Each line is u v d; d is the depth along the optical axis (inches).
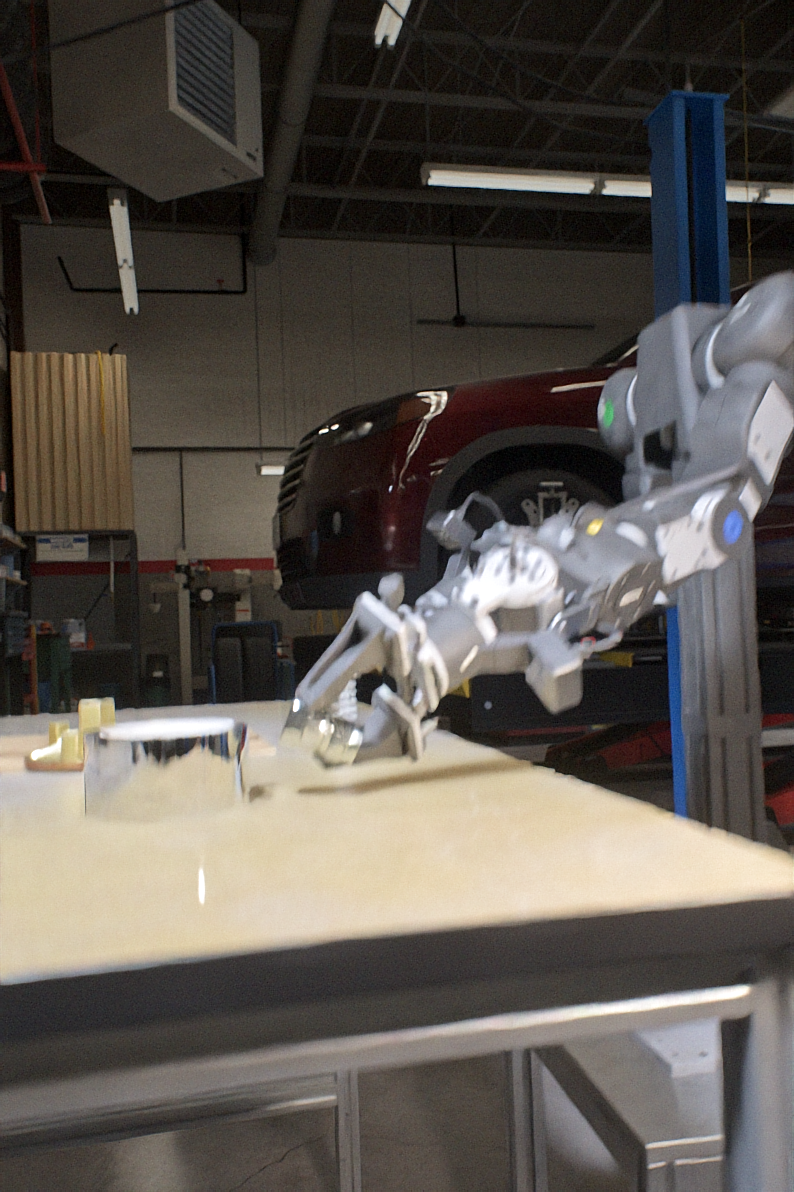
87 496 367.38
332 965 16.00
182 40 223.87
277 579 395.62
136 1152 71.48
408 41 283.02
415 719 29.58
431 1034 16.75
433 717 304.58
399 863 20.51
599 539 32.43
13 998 14.89
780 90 356.17
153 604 378.06
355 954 16.09
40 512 364.63
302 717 27.73
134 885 19.57
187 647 391.93
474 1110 75.54
